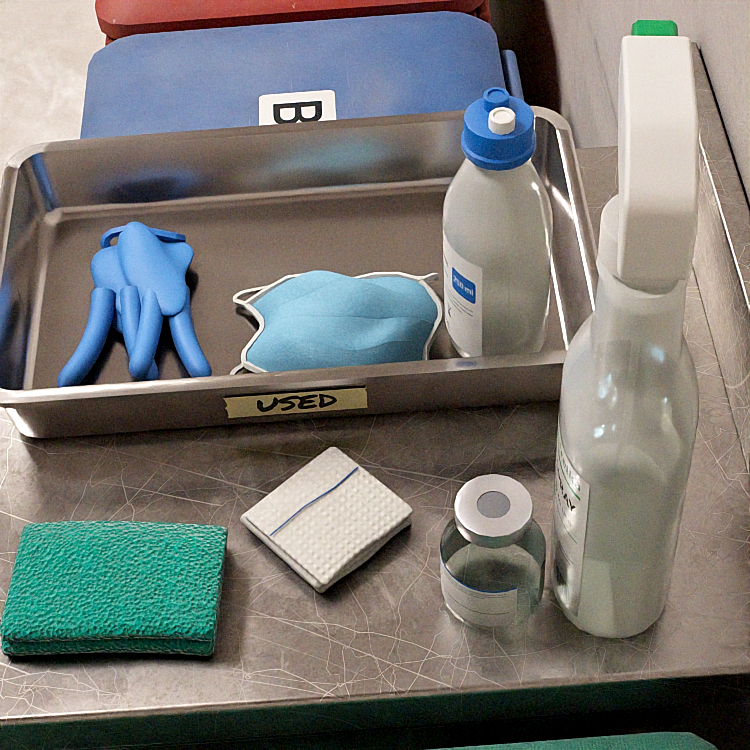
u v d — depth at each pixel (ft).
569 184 2.664
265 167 2.843
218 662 2.251
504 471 2.452
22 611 2.250
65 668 2.257
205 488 2.460
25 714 2.210
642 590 2.143
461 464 2.465
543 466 2.454
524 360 2.406
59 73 7.875
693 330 2.627
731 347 2.469
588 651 2.231
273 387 2.406
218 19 4.382
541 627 2.261
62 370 2.578
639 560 2.081
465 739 2.319
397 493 2.434
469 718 2.258
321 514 2.361
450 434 2.506
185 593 2.250
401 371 2.404
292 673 2.232
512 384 2.476
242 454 2.501
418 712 2.236
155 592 2.252
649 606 2.186
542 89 5.183
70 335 2.687
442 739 2.316
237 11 4.376
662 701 2.251
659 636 2.241
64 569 2.292
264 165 2.840
